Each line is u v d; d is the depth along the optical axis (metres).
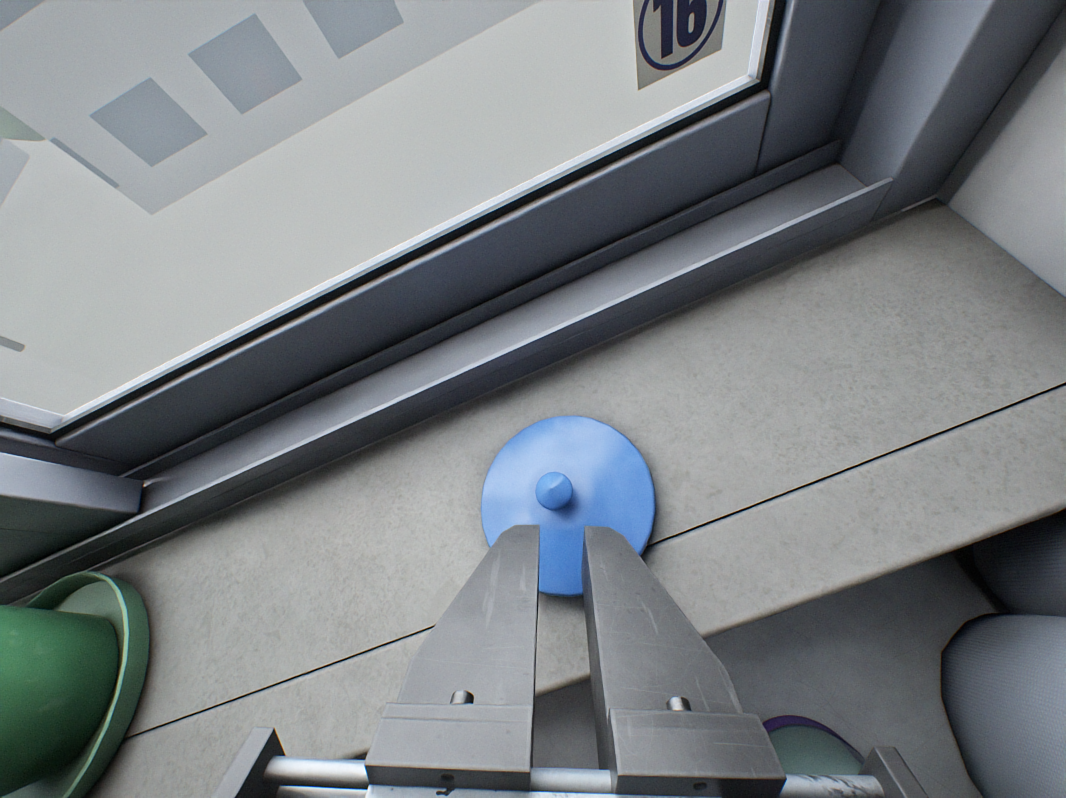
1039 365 0.175
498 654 0.109
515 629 0.116
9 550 0.251
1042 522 0.202
